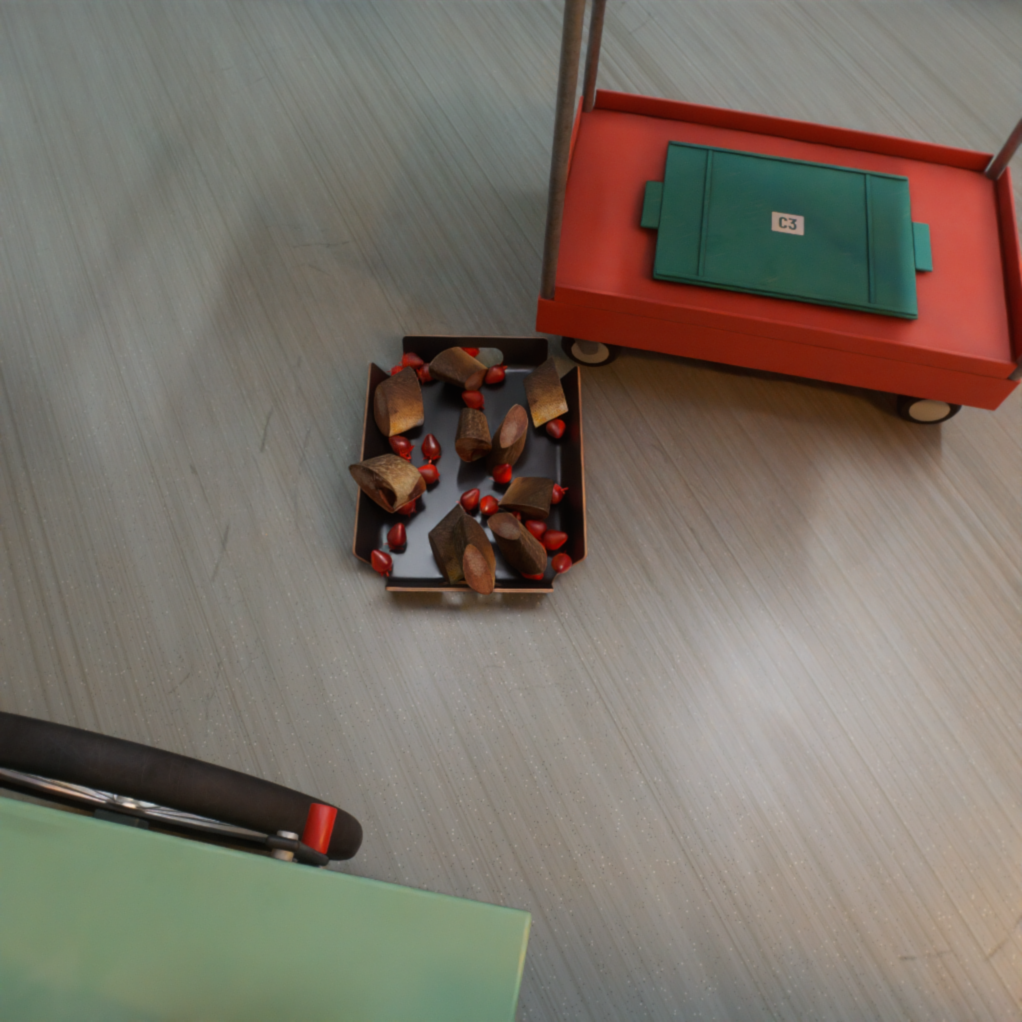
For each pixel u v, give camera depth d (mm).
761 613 1310
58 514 1352
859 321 1307
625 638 1288
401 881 1134
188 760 743
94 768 707
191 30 1870
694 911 1126
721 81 1836
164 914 462
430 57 1845
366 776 1191
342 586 1312
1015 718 1248
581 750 1215
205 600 1297
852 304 1300
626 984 1086
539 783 1193
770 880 1145
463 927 464
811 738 1229
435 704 1238
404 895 470
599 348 1440
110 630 1272
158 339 1503
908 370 1292
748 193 1398
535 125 1759
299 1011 444
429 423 1435
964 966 1102
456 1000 448
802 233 1363
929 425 1466
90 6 1903
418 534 1347
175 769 730
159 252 1589
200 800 735
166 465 1395
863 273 1331
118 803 905
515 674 1260
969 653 1290
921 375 1296
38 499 1362
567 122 1023
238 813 754
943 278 1350
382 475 1293
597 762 1208
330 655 1265
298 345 1504
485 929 464
